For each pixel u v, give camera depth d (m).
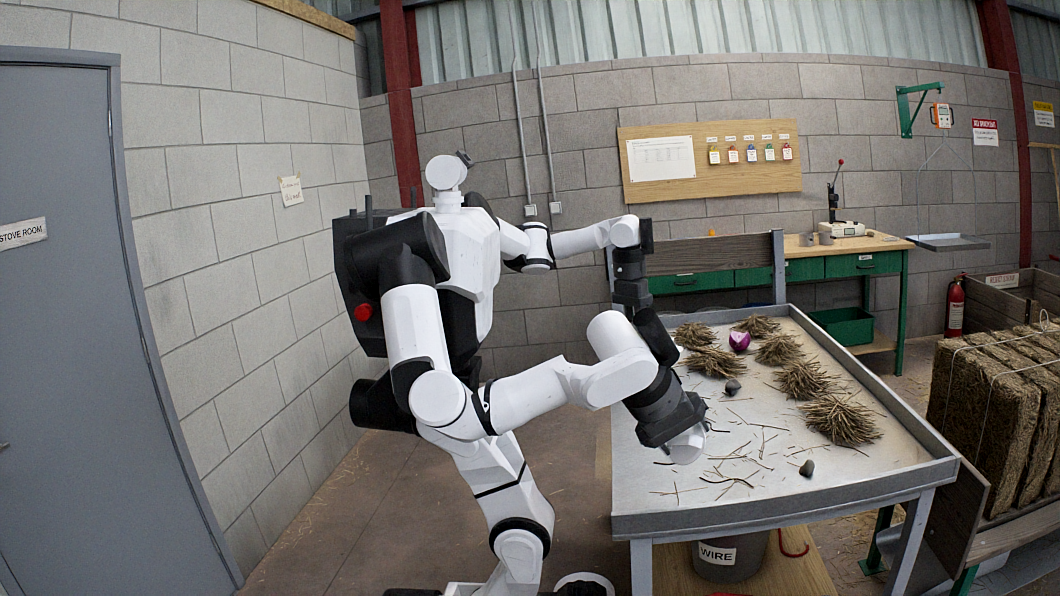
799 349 1.629
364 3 3.671
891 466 0.925
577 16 3.591
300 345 2.685
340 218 1.041
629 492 1.043
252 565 1.967
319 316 2.915
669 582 1.495
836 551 1.704
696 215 3.521
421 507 2.448
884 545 1.394
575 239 1.497
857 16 3.280
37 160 1.088
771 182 3.392
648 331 0.766
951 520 0.954
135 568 1.312
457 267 0.998
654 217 3.556
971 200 3.215
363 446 3.123
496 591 1.275
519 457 1.273
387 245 0.866
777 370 1.503
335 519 2.371
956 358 1.200
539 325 3.813
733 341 1.676
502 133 3.530
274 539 2.176
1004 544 0.865
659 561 1.601
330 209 3.128
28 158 1.049
